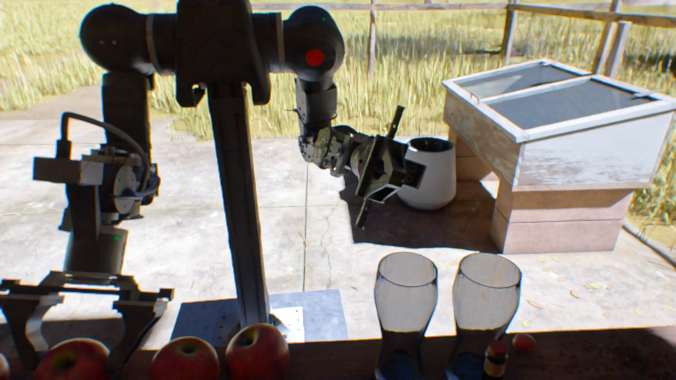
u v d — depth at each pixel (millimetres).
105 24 636
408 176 696
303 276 2056
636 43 8932
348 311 1826
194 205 2713
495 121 2068
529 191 2044
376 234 2392
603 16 4393
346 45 9163
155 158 3455
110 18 638
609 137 1898
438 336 537
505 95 2384
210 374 432
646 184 2020
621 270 2090
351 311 1826
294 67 699
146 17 655
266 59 687
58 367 423
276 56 683
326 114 804
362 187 564
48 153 3558
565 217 2125
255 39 663
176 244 2303
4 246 2290
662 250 2395
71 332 1721
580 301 1884
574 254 2213
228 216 819
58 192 2886
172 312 1823
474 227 2461
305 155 869
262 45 673
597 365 496
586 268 2104
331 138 716
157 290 1955
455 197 2811
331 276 2046
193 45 648
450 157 2509
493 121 2092
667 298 1904
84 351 434
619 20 4163
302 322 1089
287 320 1095
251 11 702
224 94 715
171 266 2122
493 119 2096
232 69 671
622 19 4123
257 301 933
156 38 649
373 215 2591
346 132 808
